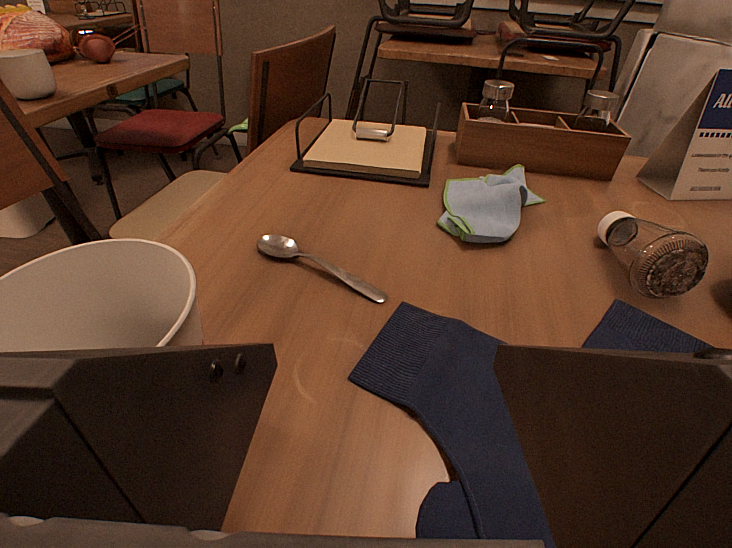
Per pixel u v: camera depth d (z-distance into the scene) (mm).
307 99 729
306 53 635
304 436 215
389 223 390
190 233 366
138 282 184
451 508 182
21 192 563
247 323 280
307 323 282
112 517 53
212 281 314
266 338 269
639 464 56
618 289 323
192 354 77
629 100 905
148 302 191
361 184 455
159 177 2085
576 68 1117
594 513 68
